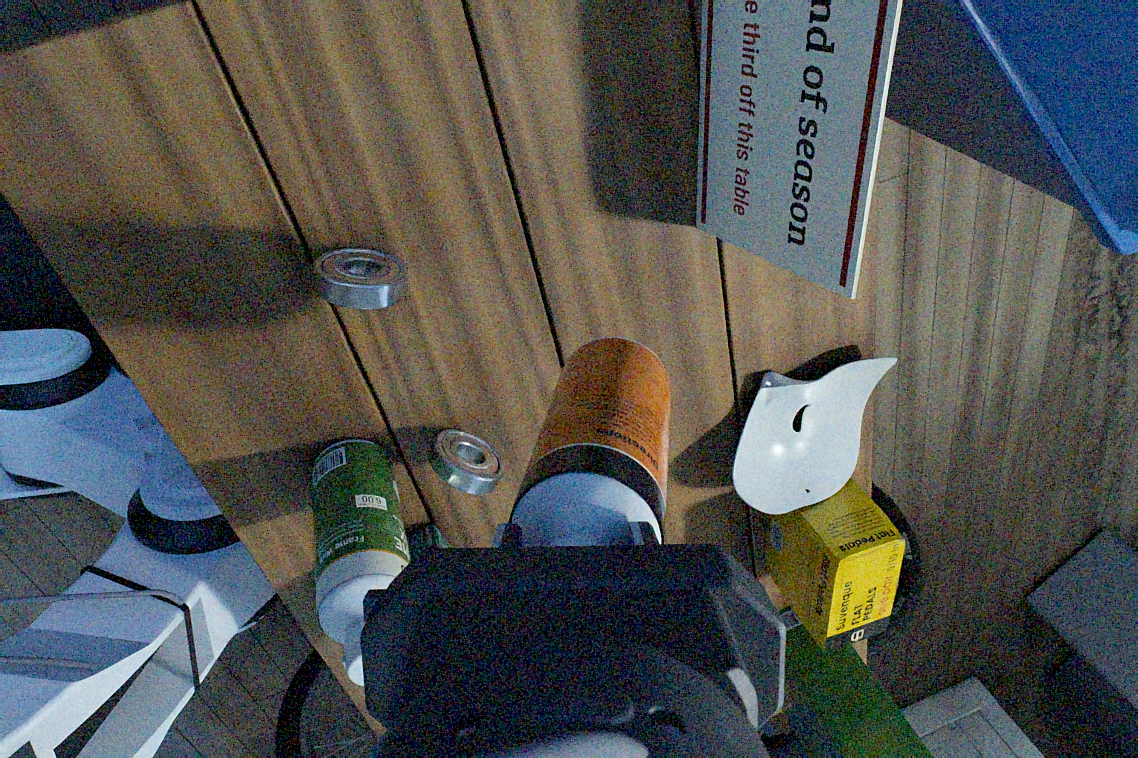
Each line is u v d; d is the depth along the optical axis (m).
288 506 0.621
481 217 0.543
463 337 0.589
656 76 0.528
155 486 0.741
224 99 0.456
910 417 1.926
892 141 1.484
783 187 0.507
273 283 0.523
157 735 0.672
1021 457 2.161
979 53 0.635
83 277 0.484
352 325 0.556
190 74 0.444
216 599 0.724
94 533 1.406
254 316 0.531
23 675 0.573
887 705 0.786
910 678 2.646
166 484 0.732
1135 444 2.301
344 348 0.564
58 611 0.657
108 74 0.432
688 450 0.724
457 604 0.203
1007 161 0.866
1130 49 0.535
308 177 0.494
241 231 0.499
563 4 0.486
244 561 0.752
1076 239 1.774
